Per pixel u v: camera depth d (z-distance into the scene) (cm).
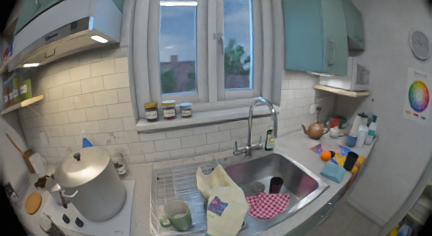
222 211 34.2
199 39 76.8
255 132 93.1
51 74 36.5
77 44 32.8
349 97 111.2
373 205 65.3
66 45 28.0
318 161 69.5
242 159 78.8
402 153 48.6
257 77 97.2
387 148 66.9
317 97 111.2
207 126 79.2
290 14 72.6
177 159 77.8
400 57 46.7
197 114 80.1
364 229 54.3
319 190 48.3
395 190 44.9
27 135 28.4
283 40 84.0
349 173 52.8
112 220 31.3
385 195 55.2
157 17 64.4
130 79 59.5
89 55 46.2
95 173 30.5
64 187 20.1
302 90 100.7
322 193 46.3
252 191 73.2
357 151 69.6
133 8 52.4
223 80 88.9
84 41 33.3
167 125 68.7
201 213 44.2
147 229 33.1
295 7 67.0
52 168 40.8
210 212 33.8
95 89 51.9
